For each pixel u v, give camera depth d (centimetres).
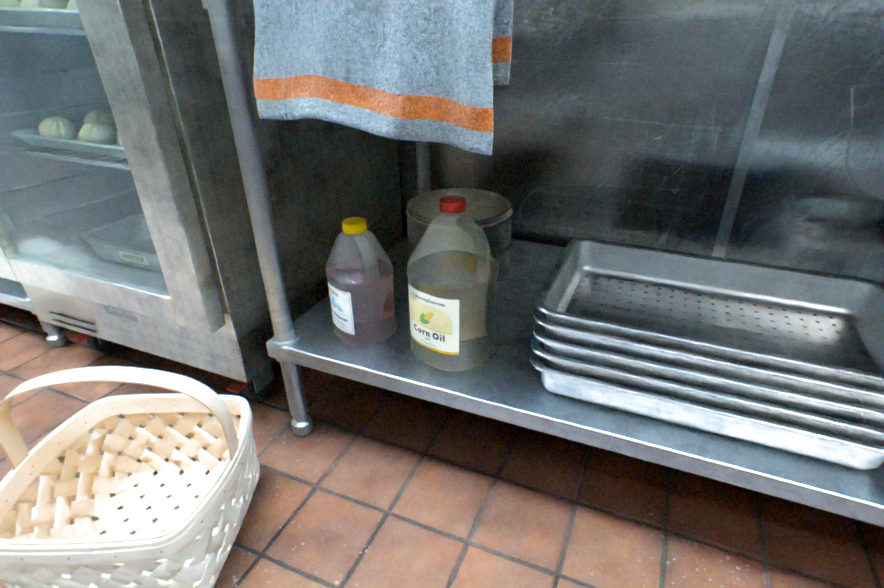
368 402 122.3
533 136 135.6
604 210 137.3
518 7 123.0
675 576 84.4
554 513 95.1
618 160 130.2
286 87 61.8
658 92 119.9
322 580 83.7
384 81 56.9
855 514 69.6
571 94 127.3
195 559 75.2
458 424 115.8
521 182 142.6
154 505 96.2
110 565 71.3
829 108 109.2
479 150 56.1
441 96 55.3
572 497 98.2
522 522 93.4
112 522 93.0
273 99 63.0
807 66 107.5
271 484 100.9
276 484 100.9
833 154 112.5
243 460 85.0
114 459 98.9
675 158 124.9
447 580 83.8
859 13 101.0
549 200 141.9
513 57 128.6
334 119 60.6
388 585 83.0
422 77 54.5
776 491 72.6
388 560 86.8
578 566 85.9
